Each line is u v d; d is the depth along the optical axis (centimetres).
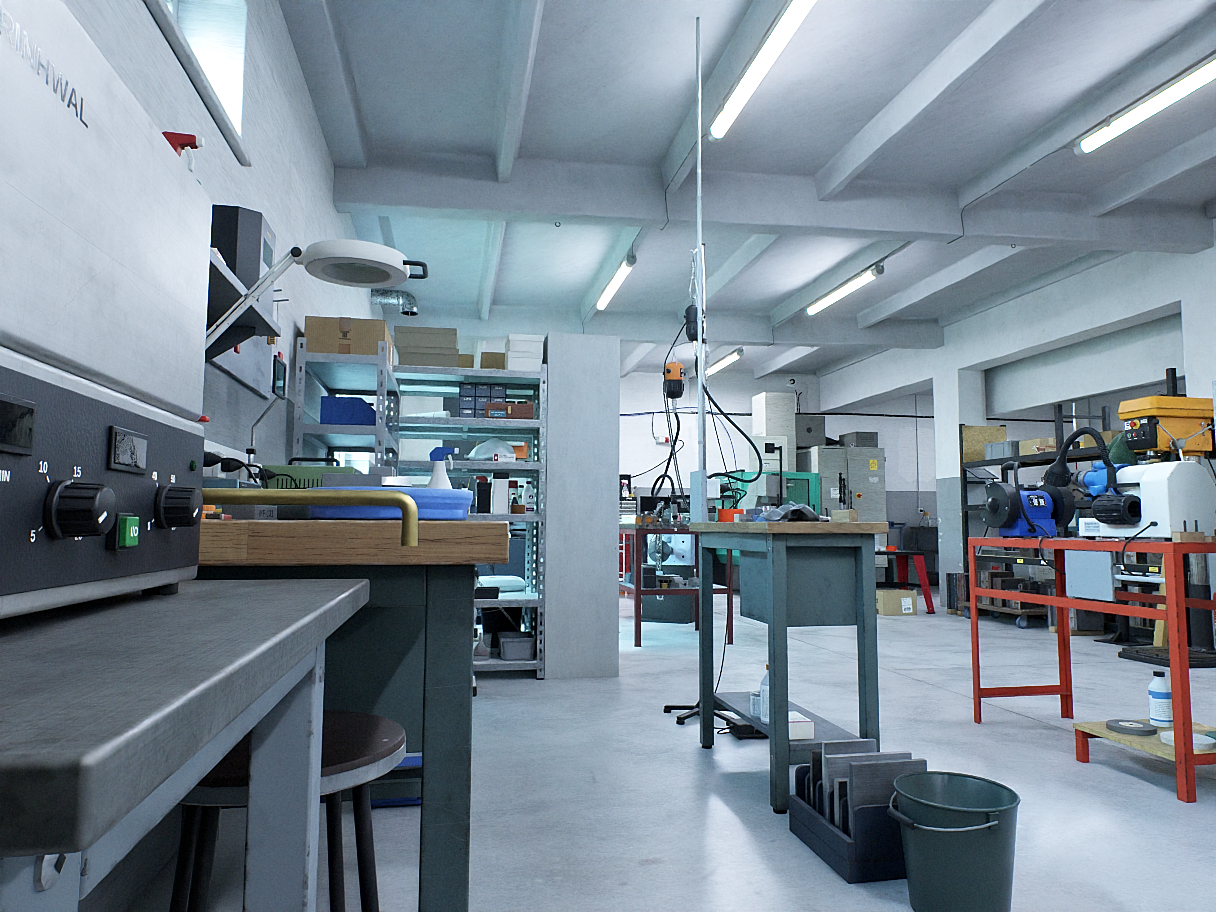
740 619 716.6
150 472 44.7
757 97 391.1
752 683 425.1
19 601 31.9
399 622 158.5
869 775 192.0
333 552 69.5
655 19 327.9
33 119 32.1
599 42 342.6
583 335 455.1
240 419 254.6
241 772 91.1
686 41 343.6
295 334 337.8
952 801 187.4
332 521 69.8
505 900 178.2
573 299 737.5
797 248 613.7
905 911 173.8
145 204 43.7
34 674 24.0
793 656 513.9
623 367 1040.6
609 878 189.5
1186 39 347.5
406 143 428.2
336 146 407.6
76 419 35.9
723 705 291.8
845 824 194.7
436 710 73.0
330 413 332.0
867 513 955.6
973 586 344.8
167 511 45.6
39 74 32.4
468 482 780.5
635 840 212.4
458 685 73.6
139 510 43.3
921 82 376.2
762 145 441.8
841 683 426.1
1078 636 613.5
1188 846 209.9
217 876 189.7
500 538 72.5
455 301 733.4
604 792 250.5
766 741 310.7
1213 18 334.8
